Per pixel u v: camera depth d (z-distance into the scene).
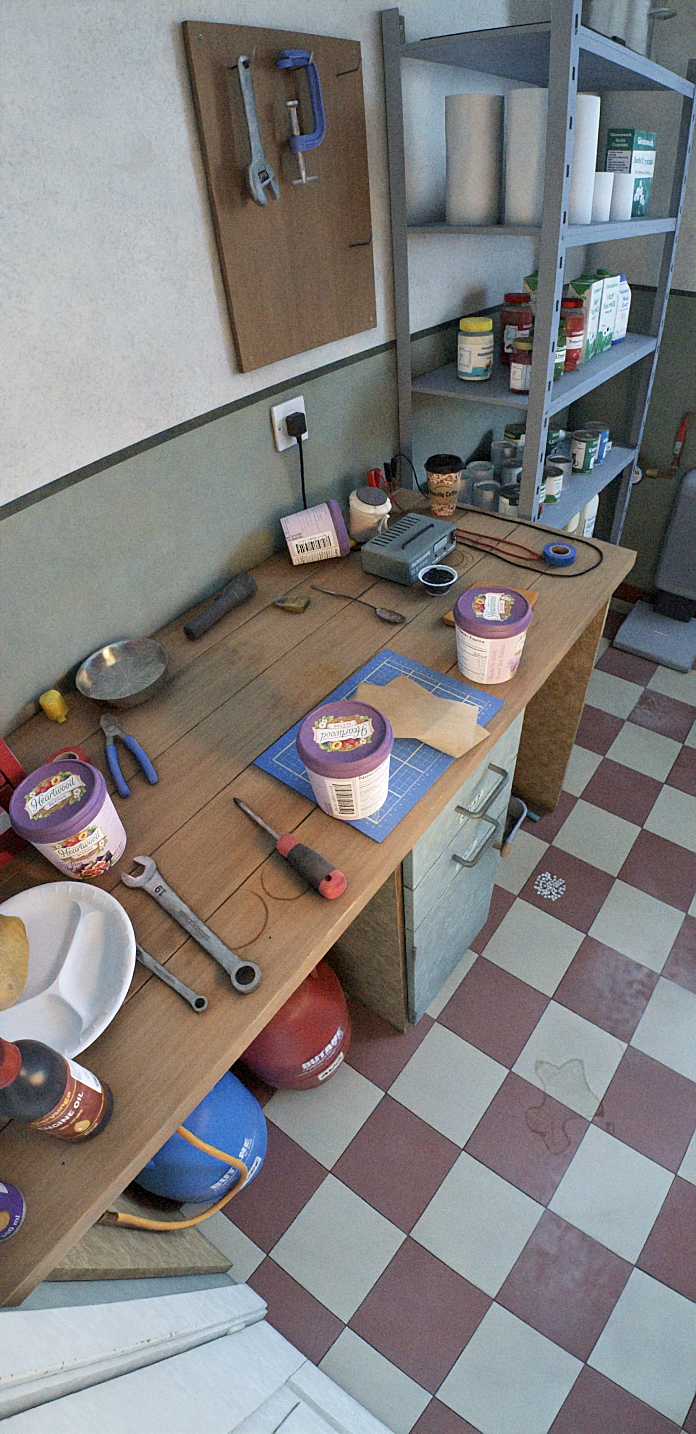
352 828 0.744
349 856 0.716
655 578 2.199
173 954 0.643
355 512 1.175
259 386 1.021
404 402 1.335
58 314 0.706
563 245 0.954
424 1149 1.201
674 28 1.232
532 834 1.742
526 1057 1.318
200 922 0.658
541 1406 0.862
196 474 0.997
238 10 0.659
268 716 0.894
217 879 0.705
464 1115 1.243
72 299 0.710
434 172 1.108
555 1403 0.863
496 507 1.497
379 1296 1.015
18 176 0.585
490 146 0.944
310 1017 1.088
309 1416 0.705
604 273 1.328
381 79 0.896
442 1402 0.882
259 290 0.913
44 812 0.649
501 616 0.845
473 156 0.955
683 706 2.061
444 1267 1.043
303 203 0.895
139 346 0.816
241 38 0.672
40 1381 0.363
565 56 0.735
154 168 0.703
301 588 1.132
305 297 0.992
